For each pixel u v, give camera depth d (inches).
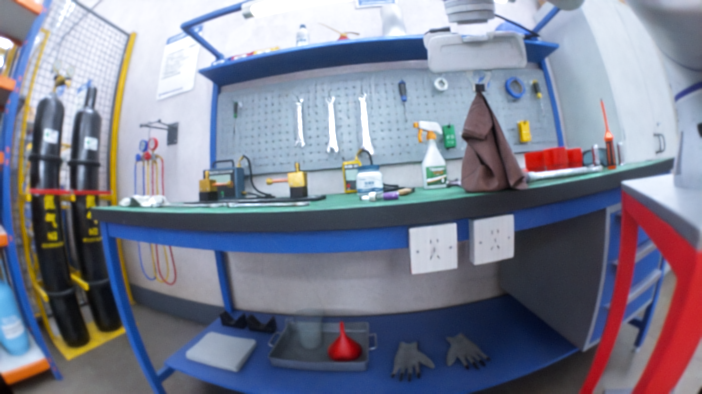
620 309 9.33
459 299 42.86
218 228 17.12
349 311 44.23
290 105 47.04
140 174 50.42
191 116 50.34
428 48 17.52
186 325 43.18
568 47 37.40
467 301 42.67
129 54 53.74
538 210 16.77
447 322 36.63
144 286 47.84
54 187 23.76
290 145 46.34
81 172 31.93
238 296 45.96
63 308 18.36
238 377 23.45
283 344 33.08
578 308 17.85
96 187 36.04
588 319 15.61
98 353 20.17
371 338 35.02
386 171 46.17
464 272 43.34
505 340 27.05
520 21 46.86
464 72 45.23
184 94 51.09
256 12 34.11
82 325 21.60
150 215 17.72
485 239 15.83
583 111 36.98
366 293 44.37
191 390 22.69
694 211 2.16
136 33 55.02
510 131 43.58
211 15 34.74
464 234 17.13
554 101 42.86
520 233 33.72
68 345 15.57
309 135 46.24
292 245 17.95
